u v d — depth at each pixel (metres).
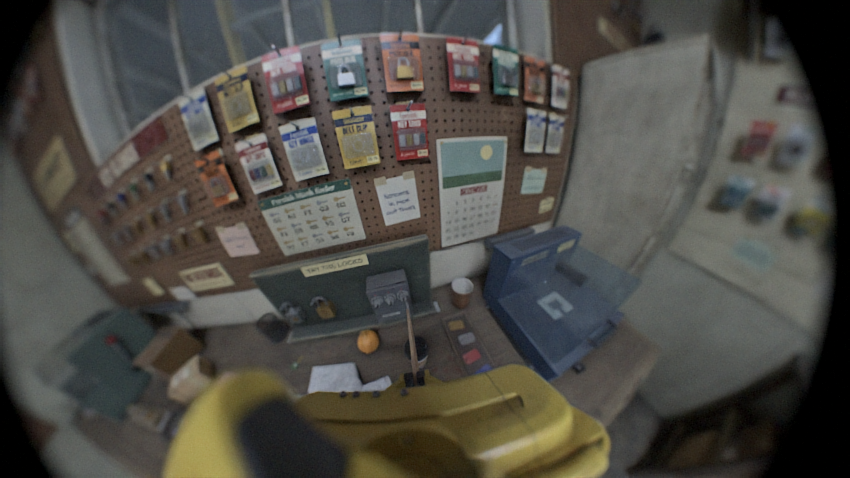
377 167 0.369
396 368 0.389
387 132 0.335
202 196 0.281
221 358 0.381
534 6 0.230
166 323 0.436
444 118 0.342
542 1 0.203
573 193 0.503
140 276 0.288
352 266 0.428
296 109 0.267
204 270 0.367
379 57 0.251
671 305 0.371
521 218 0.555
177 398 0.192
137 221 0.217
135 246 0.244
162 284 0.336
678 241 0.345
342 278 0.441
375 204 0.413
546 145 0.426
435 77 0.292
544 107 0.361
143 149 0.165
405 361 0.404
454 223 0.494
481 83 0.311
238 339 0.463
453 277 0.652
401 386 0.127
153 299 0.345
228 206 0.316
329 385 0.346
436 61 0.273
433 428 0.054
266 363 0.393
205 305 0.451
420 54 0.261
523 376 0.085
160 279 0.325
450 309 0.543
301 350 0.444
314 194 0.362
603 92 0.277
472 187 0.446
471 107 0.338
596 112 0.324
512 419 0.054
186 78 0.201
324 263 0.404
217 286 0.406
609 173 0.351
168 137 0.186
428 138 0.360
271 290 0.407
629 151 0.272
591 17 0.202
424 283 0.523
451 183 0.427
